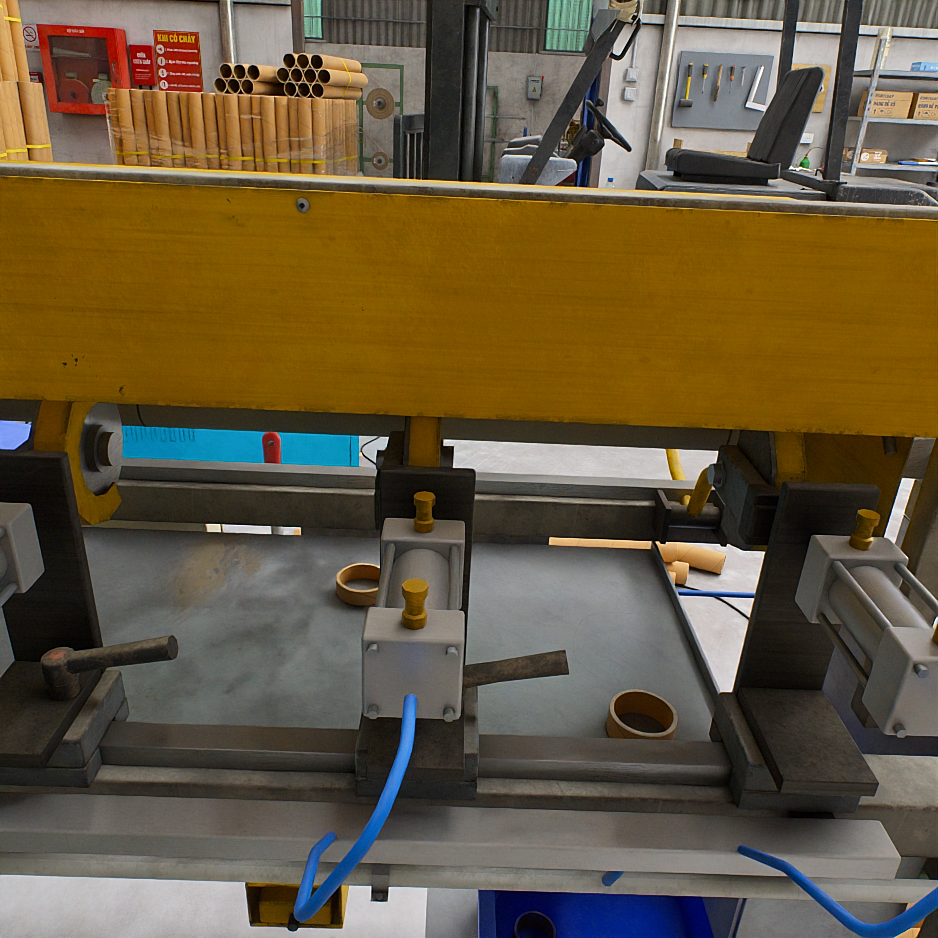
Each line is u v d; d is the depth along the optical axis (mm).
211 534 945
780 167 3668
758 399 491
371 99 11467
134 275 459
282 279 460
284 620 797
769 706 541
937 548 540
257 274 459
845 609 439
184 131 3812
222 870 544
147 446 2609
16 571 454
